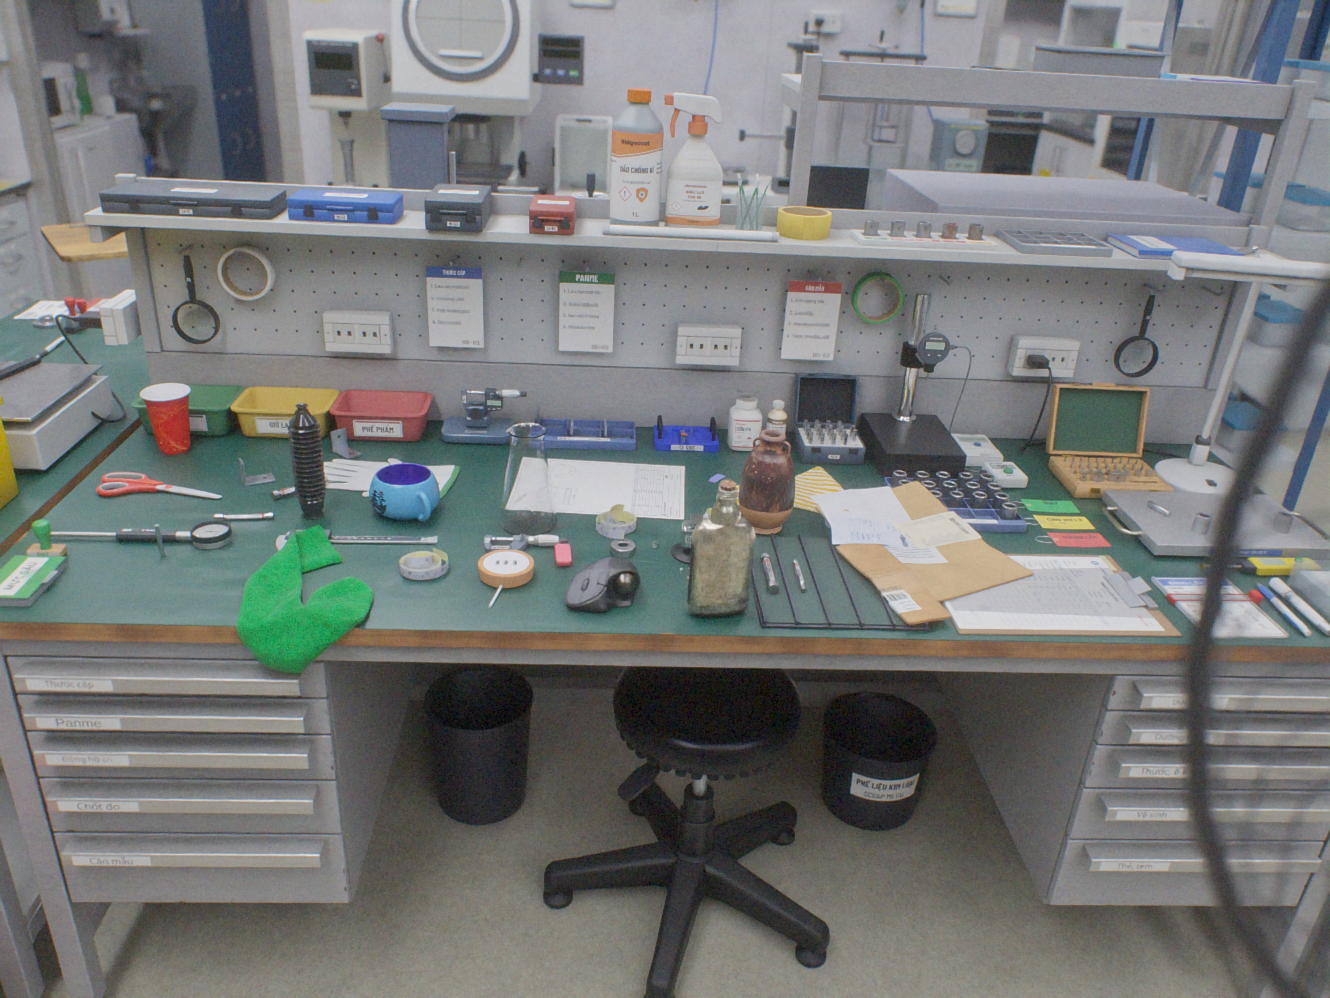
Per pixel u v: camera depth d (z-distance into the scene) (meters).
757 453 1.631
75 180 4.696
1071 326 2.019
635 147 1.720
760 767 1.722
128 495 1.687
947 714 2.593
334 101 3.676
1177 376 2.074
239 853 1.531
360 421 1.905
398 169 1.937
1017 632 1.450
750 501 1.646
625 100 4.205
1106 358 2.051
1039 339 1.993
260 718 1.424
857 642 1.426
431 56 3.483
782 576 1.548
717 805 2.260
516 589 1.489
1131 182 2.370
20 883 1.723
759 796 2.293
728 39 4.123
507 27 3.478
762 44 4.137
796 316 1.954
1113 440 1.994
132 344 2.347
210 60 6.576
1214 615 0.396
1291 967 1.784
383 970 1.843
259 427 1.904
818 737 2.486
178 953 1.852
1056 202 2.068
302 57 4.084
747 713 1.749
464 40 3.483
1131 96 1.890
